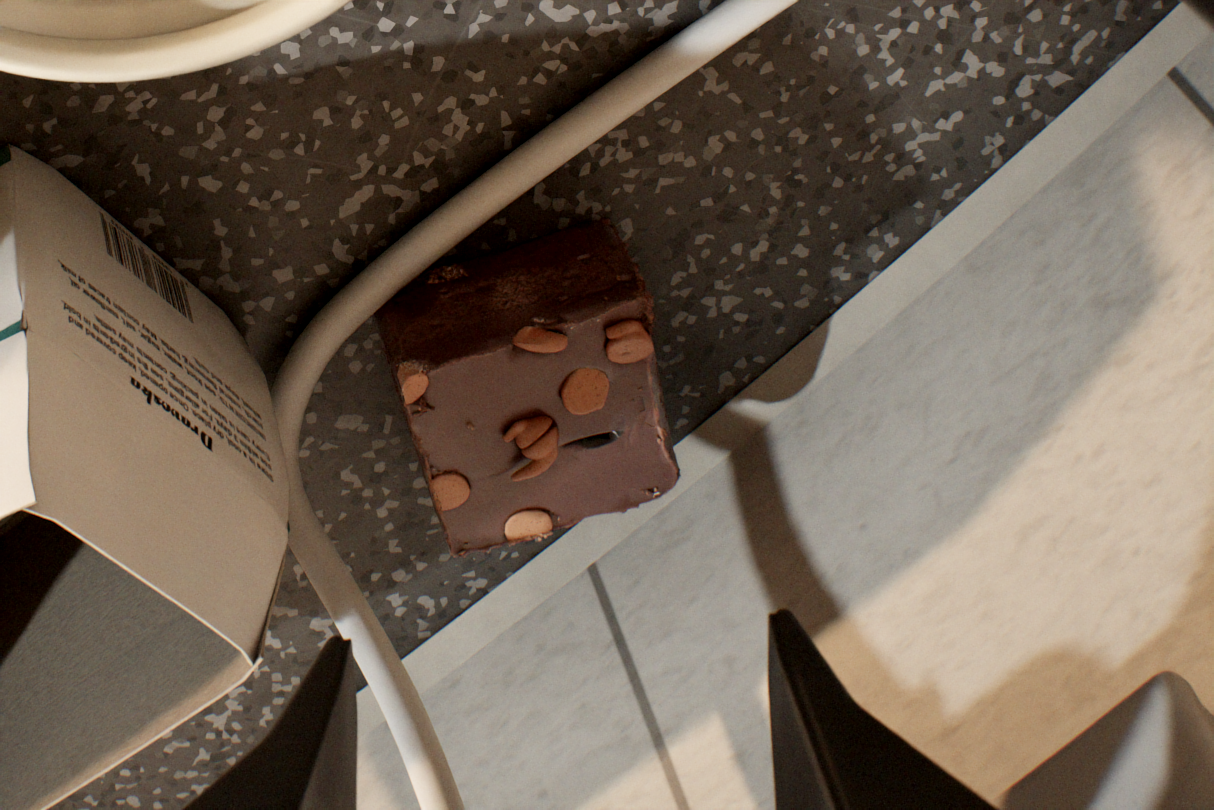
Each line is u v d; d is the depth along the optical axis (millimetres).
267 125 352
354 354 378
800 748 222
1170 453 321
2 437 289
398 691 346
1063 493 333
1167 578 306
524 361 354
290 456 370
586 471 369
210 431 324
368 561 404
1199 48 370
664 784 356
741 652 364
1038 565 328
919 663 333
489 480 366
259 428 342
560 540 410
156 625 337
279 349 375
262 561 315
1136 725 258
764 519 381
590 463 368
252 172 356
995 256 379
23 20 274
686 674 370
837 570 360
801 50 363
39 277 312
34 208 330
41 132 345
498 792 384
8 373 296
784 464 386
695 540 391
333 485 393
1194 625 297
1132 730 258
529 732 389
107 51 272
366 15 345
